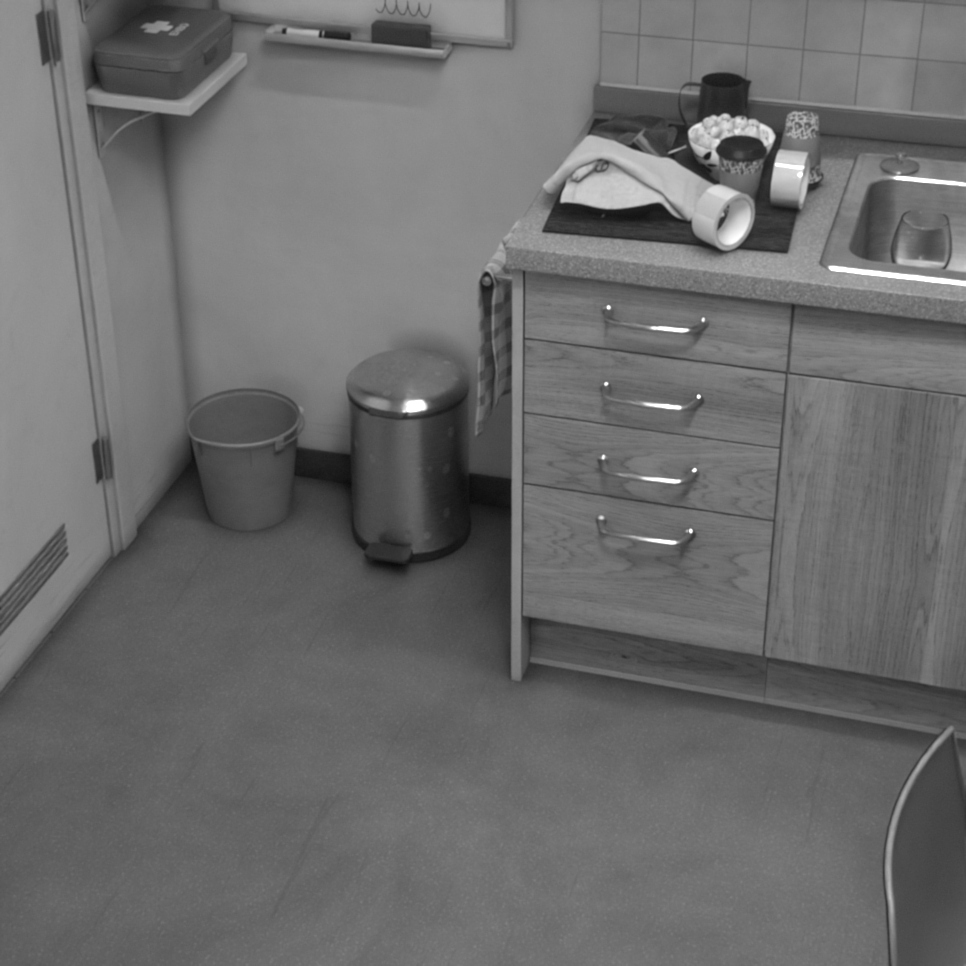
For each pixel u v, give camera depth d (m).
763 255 3.240
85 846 3.408
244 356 4.301
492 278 3.448
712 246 3.267
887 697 3.641
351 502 4.318
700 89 3.592
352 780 3.544
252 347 4.283
